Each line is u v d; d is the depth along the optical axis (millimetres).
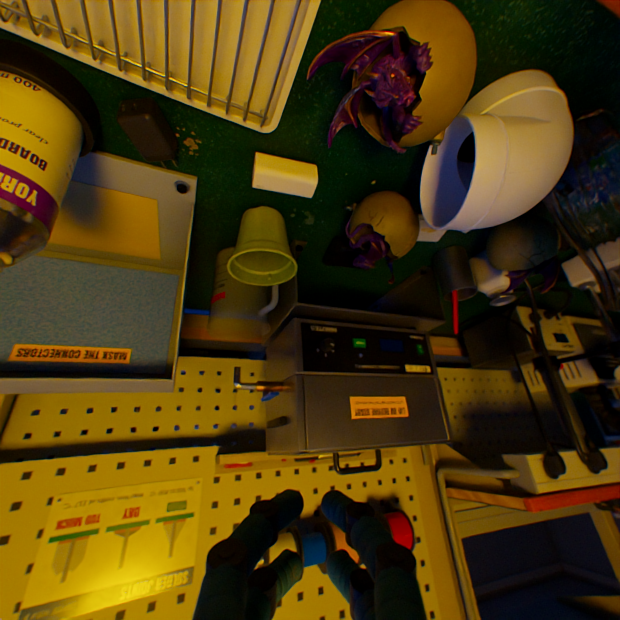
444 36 202
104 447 561
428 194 341
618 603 952
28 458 520
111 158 336
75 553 459
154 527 501
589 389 862
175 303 517
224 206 419
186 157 346
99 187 370
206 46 253
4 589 425
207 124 313
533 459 595
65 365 420
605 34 272
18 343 411
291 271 435
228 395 682
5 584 427
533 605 1063
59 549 454
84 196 381
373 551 142
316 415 414
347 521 165
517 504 567
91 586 452
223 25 242
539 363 597
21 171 223
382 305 747
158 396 627
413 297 646
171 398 635
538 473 586
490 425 948
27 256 234
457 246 539
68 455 539
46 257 466
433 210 338
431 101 218
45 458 527
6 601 421
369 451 635
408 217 369
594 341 852
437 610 622
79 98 272
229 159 352
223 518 542
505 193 258
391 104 213
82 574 453
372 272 609
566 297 791
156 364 464
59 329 435
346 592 168
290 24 222
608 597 972
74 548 460
